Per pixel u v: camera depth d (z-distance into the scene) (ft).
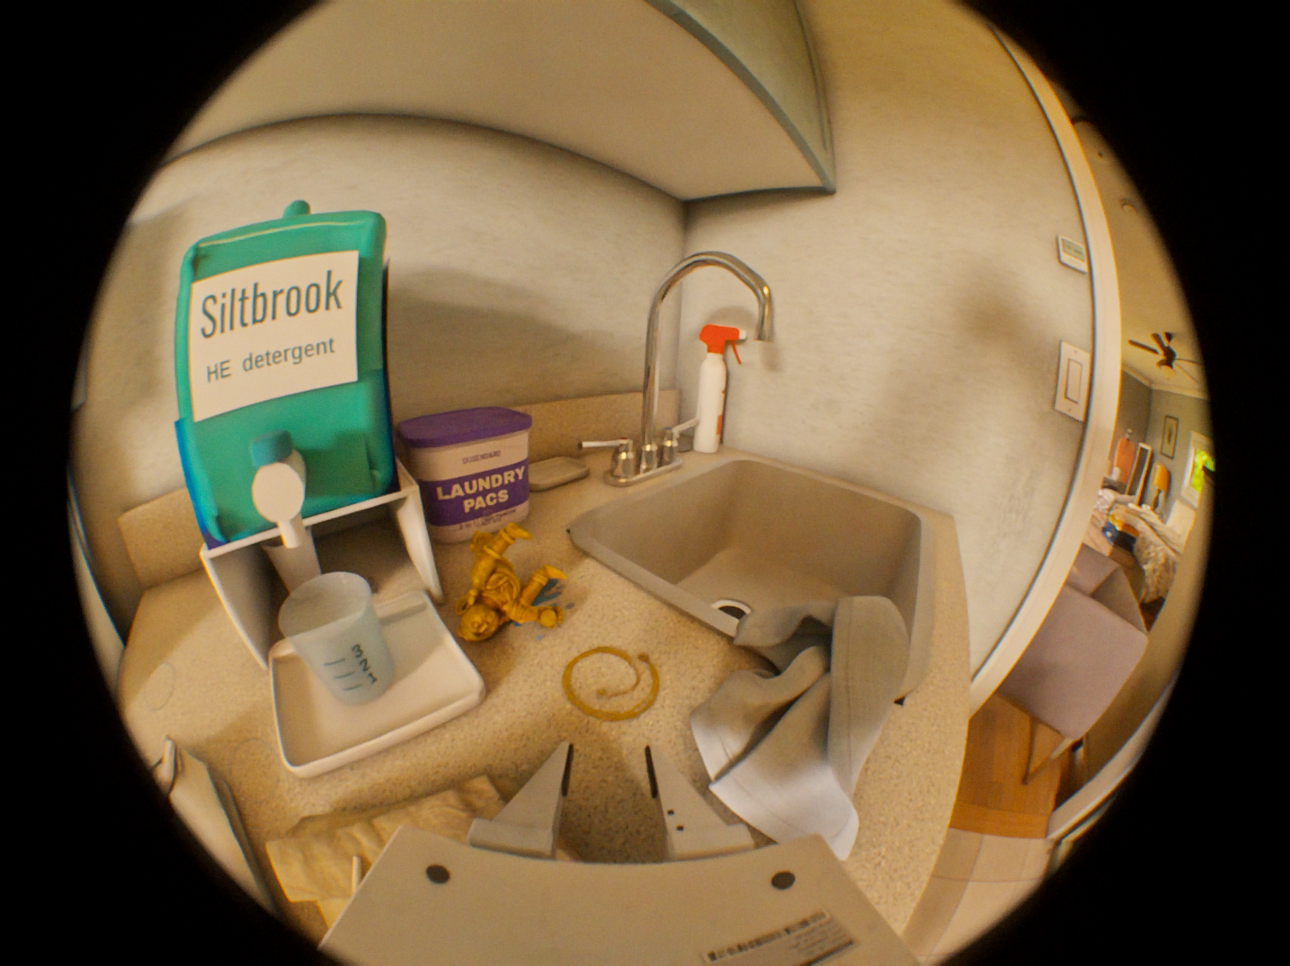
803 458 2.084
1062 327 0.760
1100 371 0.598
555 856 0.211
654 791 0.327
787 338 1.960
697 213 2.083
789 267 1.809
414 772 0.386
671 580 1.851
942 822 0.240
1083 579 1.829
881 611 0.517
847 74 0.933
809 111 1.026
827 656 0.550
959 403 1.352
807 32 0.789
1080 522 0.830
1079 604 1.260
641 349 2.239
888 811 0.317
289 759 0.263
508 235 1.350
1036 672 1.559
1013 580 1.213
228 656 0.383
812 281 1.745
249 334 0.308
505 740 0.502
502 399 1.631
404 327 1.168
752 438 2.298
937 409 1.451
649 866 0.173
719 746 0.464
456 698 0.558
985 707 2.520
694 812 0.271
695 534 1.928
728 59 0.566
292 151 0.432
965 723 0.431
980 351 1.192
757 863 0.164
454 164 1.005
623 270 1.923
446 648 0.676
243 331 0.296
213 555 0.327
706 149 1.287
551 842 0.209
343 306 0.439
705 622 0.836
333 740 0.365
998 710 2.364
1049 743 1.314
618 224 1.774
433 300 1.221
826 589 1.865
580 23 0.413
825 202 1.506
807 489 1.903
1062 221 0.478
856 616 0.532
